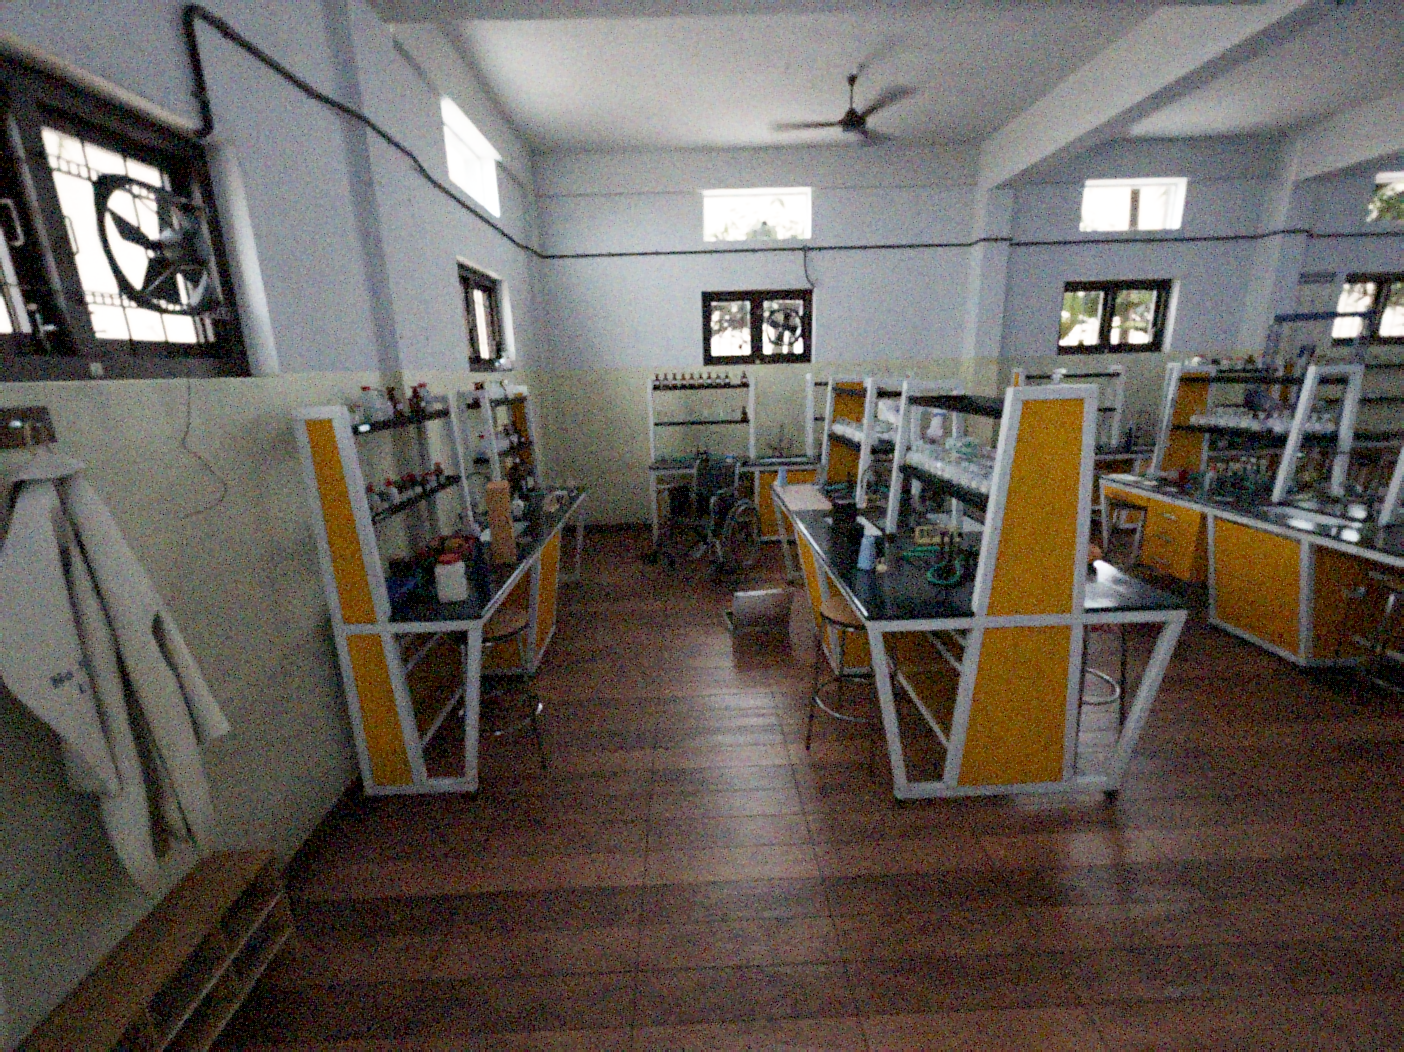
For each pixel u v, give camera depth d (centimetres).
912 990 166.3
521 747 279.6
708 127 503.8
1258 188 581.4
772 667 346.6
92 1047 122.7
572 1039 156.6
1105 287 615.5
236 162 194.9
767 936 183.3
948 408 246.8
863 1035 155.7
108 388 147.9
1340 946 174.9
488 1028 159.9
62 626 124.4
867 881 201.7
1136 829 220.4
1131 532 588.8
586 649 376.1
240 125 195.8
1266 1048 149.9
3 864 122.2
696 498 521.9
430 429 318.7
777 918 189.2
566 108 459.2
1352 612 314.1
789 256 586.5
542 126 491.4
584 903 196.6
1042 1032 155.0
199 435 175.1
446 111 379.1
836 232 582.2
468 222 404.3
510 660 337.2
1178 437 444.6
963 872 204.0
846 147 559.1
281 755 204.9
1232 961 171.5
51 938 130.7
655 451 598.9
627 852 216.8
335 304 246.0
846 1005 162.9
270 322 207.3
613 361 607.0
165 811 148.9
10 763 124.1
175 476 166.4
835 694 316.3
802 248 581.8
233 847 182.5
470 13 277.0
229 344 202.7
